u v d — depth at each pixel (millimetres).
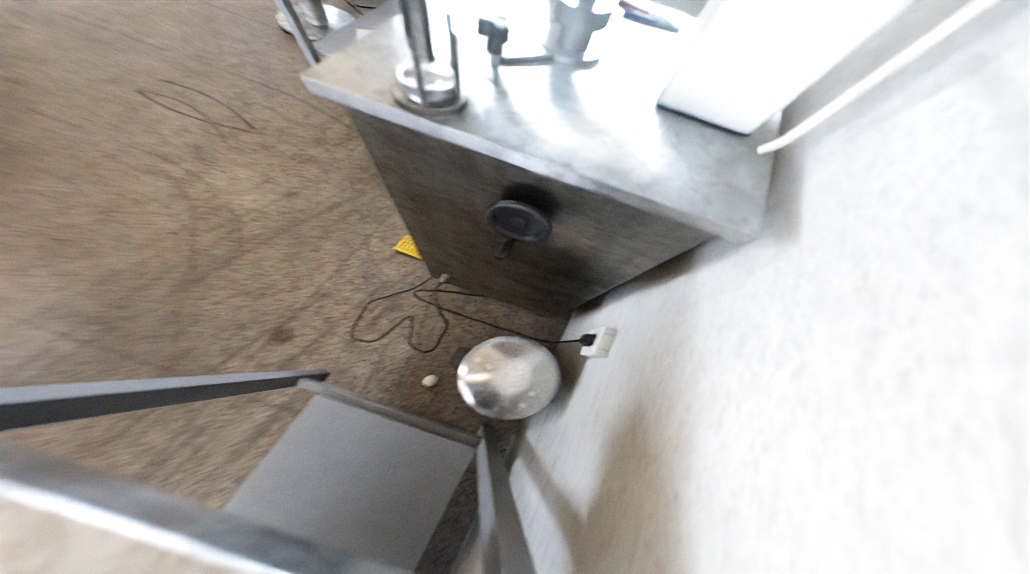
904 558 147
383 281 1063
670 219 338
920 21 334
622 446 401
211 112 1243
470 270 795
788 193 377
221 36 1430
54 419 324
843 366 217
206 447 801
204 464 787
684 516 265
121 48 1307
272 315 960
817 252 290
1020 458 134
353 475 685
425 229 616
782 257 327
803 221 328
